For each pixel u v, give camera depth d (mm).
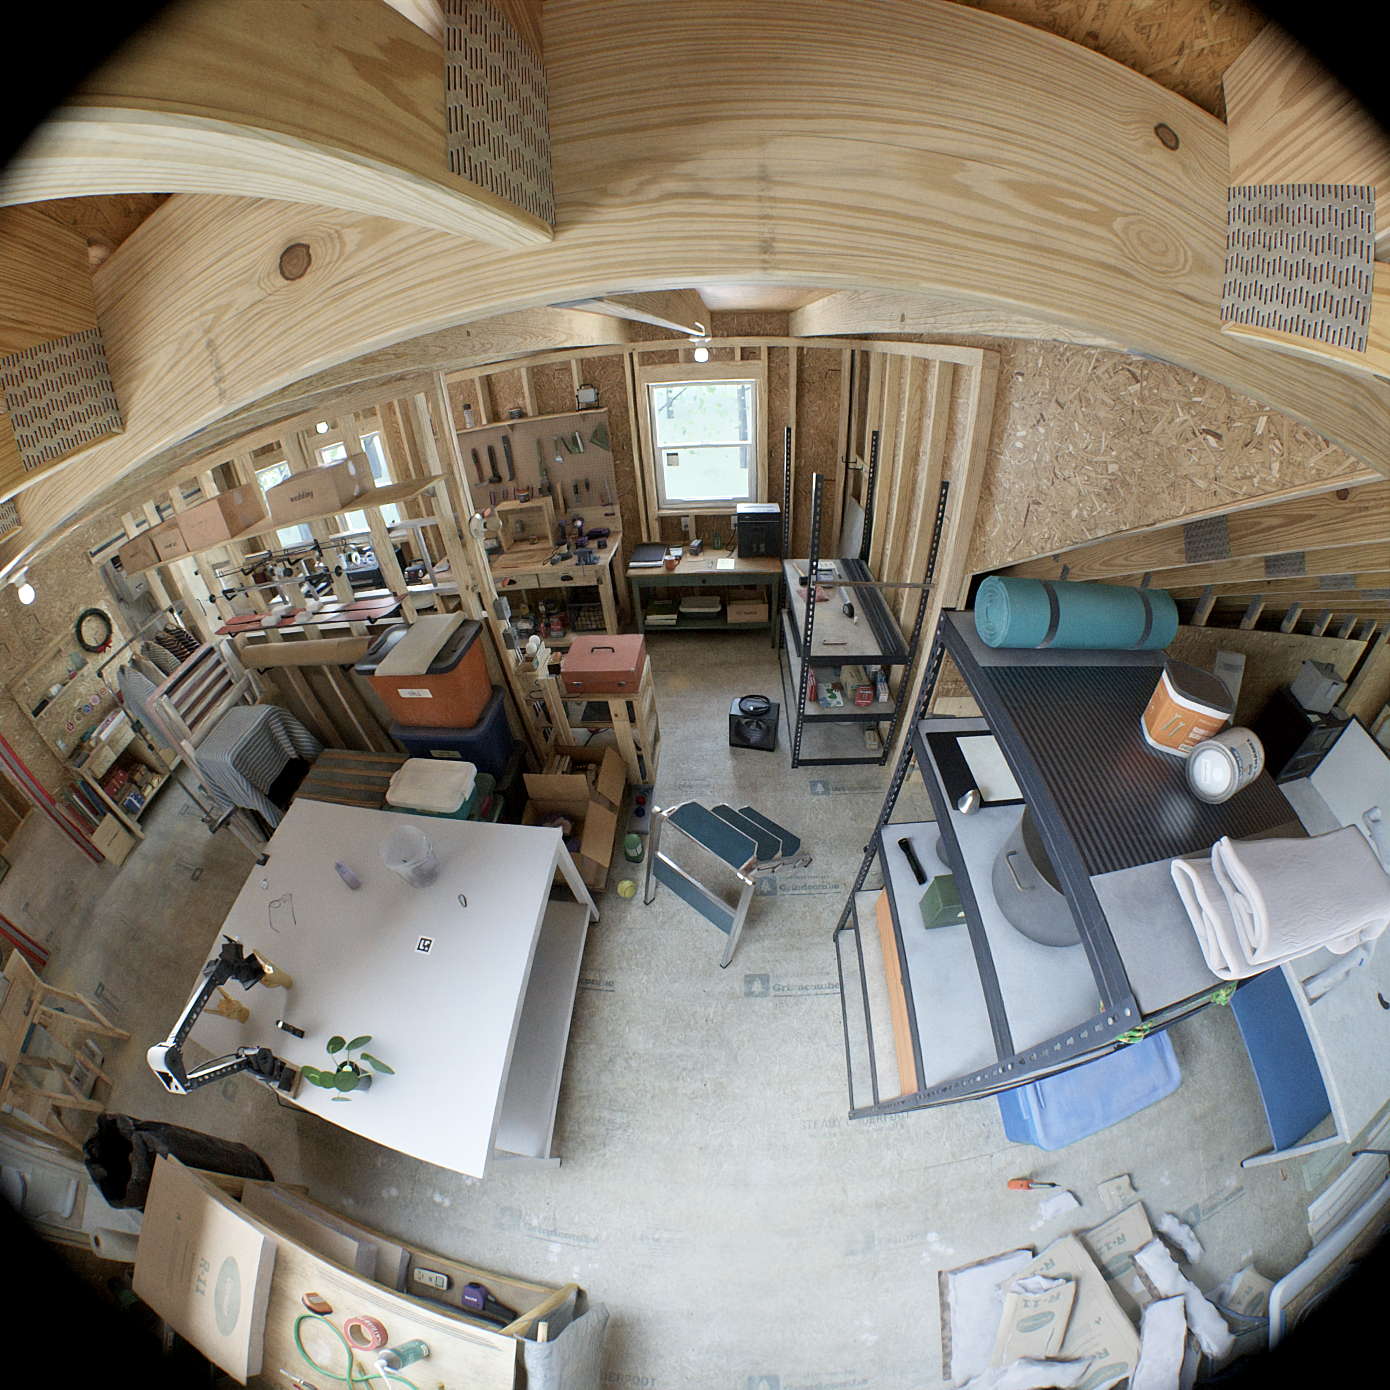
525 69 138
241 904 1436
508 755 2650
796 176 221
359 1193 1069
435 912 1537
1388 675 2114
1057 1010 641
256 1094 1288
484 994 1310
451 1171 1264
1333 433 232
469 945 1446
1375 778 1131
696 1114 1565
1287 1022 1023
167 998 1508
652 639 4322
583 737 2966
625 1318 825
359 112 65
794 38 144
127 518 1792
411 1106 978
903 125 184
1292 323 143
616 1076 1699
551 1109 1405
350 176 85
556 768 2713
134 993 1431
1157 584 1943
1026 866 745
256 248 208
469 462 3602
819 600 2997
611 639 2749
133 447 298
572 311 1887
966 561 2014
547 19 127
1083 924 509
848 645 2611
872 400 3006
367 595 2327
